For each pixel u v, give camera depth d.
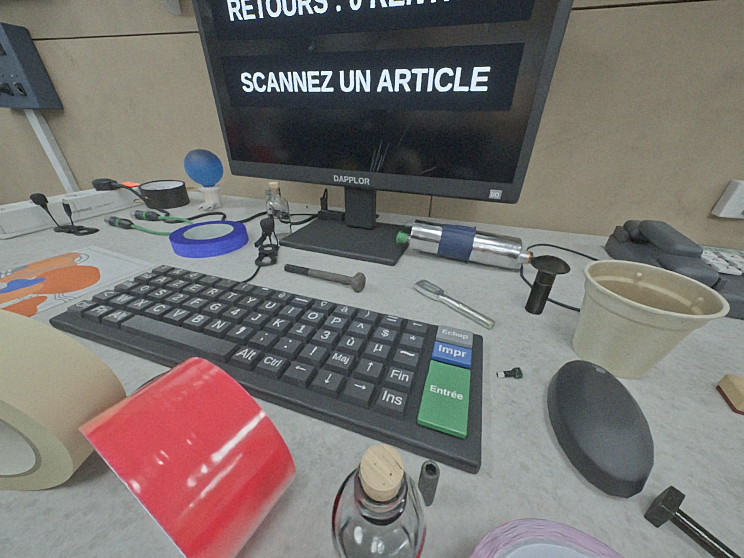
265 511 0.137
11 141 0.988
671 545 0.162
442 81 0.382
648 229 0.433
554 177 0.574
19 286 0.377
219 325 0.285
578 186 0.570
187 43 0.661
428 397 0.216
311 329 0.283
